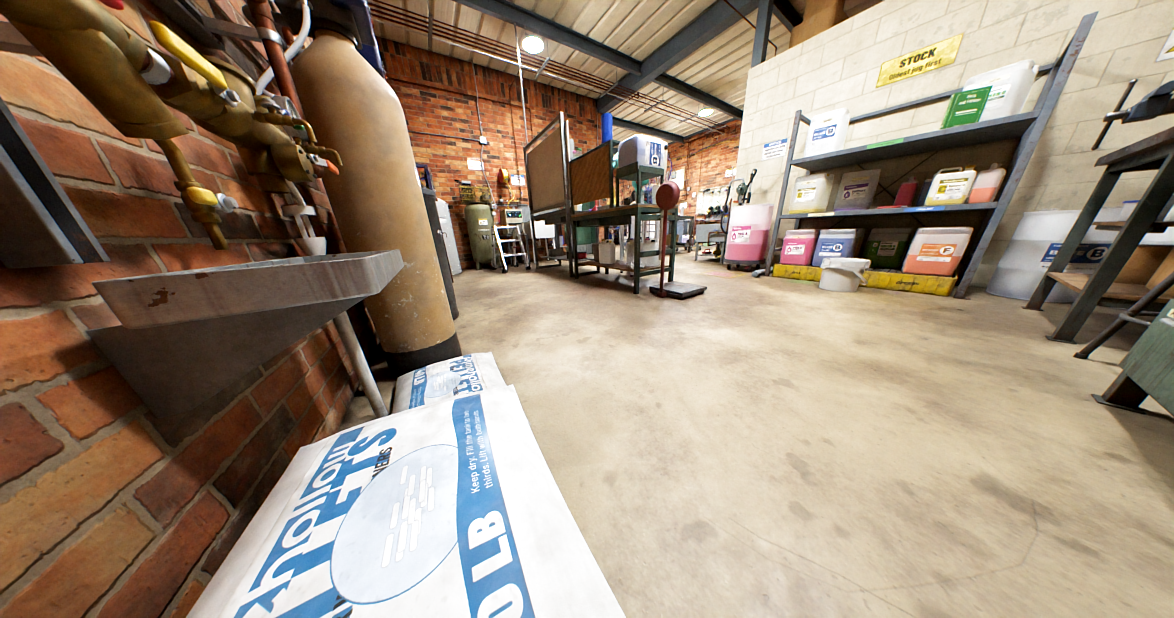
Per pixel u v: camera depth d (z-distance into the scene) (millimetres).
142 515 279
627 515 498
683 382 929
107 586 238
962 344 1085
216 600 187
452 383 801
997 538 416
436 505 248
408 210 887
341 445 339
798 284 2342
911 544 419
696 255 4312
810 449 619
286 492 276
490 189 4636
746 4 2844
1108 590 344
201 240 450
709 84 4946
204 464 361
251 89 401
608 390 906
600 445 672
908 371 912
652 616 360
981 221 1907
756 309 1694
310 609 175
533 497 272
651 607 369
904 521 453
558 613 183
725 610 361
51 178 242
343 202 787
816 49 2455
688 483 556
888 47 2084
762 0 2733
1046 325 1227
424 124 3868
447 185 4266
